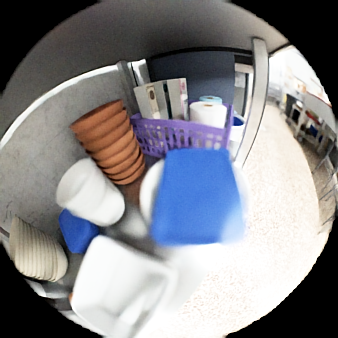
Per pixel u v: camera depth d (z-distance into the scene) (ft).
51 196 1.023
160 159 1.598
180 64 1.255
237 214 0.432
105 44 0.378
